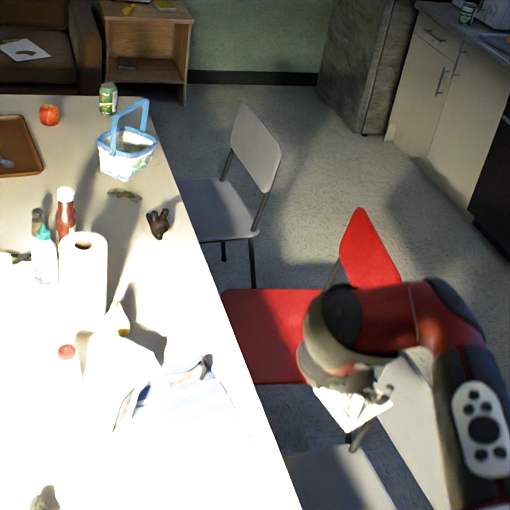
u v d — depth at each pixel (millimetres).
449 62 3821
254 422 1490
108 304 1738
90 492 1297
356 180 4060
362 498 1717
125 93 4621
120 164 2180
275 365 2059
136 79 4384
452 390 746
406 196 3984
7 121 2458
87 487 1305
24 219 1989
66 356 1426
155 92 4703
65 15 4148
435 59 3948
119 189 2194
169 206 2153
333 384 973
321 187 3932
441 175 4071
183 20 4211
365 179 4086
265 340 2143
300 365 958
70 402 1466
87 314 1598
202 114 4517
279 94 4978
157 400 1502
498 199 3474
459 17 3720
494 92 3473
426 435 1552
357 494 1725
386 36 4156
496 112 3468
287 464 1770
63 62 3792
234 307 2253
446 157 3901
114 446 1387
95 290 1569
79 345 1607
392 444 2459
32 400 1456
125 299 1763
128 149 2335
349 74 4510
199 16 4653
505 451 680
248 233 2621
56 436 1383
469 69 3655
